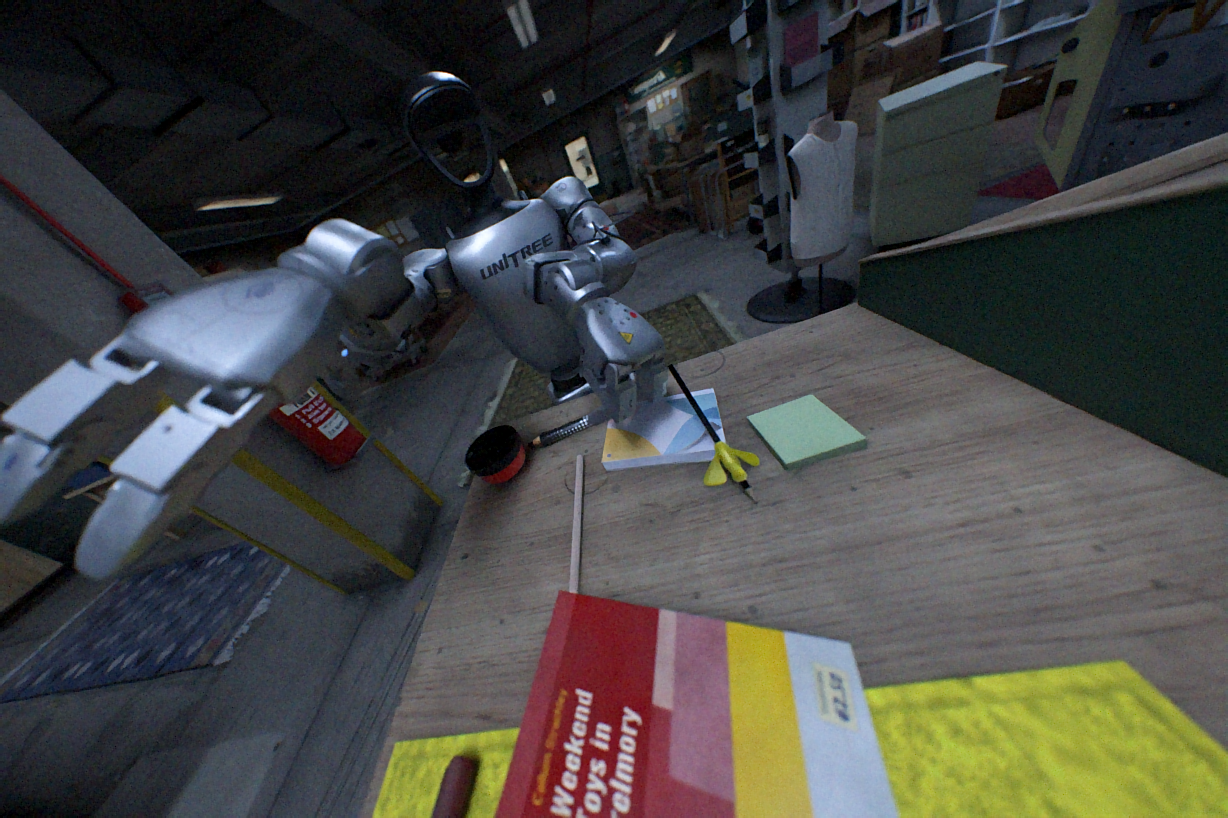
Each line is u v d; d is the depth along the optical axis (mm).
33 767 1457
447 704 278
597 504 379
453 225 6825
